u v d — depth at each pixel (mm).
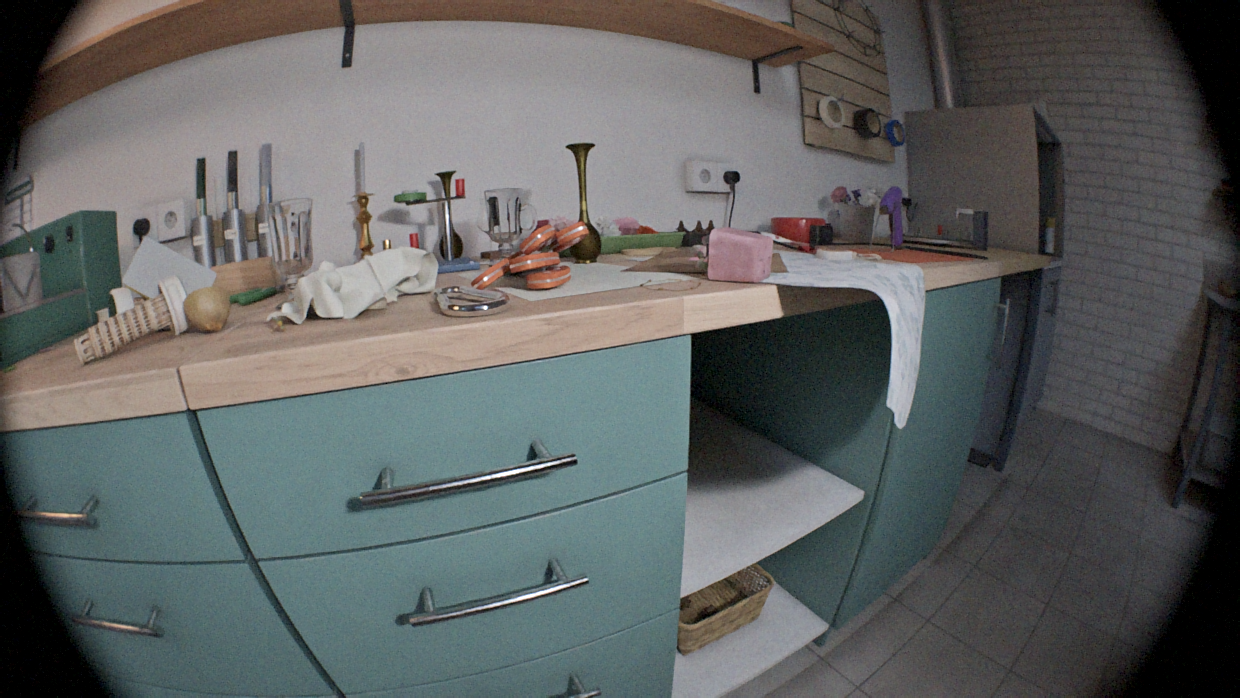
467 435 346
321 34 724
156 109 561
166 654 214
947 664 652
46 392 148
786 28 965
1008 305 778
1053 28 1210
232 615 261
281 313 351
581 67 1015
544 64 974
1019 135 1161
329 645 313
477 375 341
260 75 682
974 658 632
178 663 221
